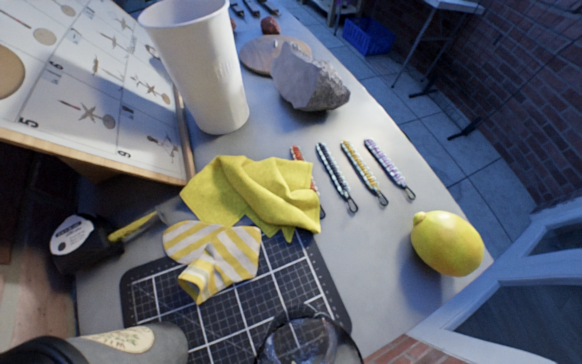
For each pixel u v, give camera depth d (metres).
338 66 0.424
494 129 1.294
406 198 0.279
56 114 0.143
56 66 0.156
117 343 0.112
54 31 0.163
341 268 0.232
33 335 0.142
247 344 0.190
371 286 0.223
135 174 0.200
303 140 0.320
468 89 1.377
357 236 0.251
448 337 0.608
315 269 0.228
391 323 0.205
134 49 0.298
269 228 0.246
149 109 0.267
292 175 0.277
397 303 0.215
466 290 0.847
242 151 0.305
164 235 0.238
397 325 0.204
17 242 0.162
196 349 0.185
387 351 0.648
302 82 0.299
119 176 0.277
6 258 0.144
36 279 0.169
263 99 0.362
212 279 0.214
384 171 0.299
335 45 1.876
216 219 0.252
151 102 0.279
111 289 0.207
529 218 1.076
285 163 0.286
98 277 0.211
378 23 1.797
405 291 0.221
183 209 0.258
